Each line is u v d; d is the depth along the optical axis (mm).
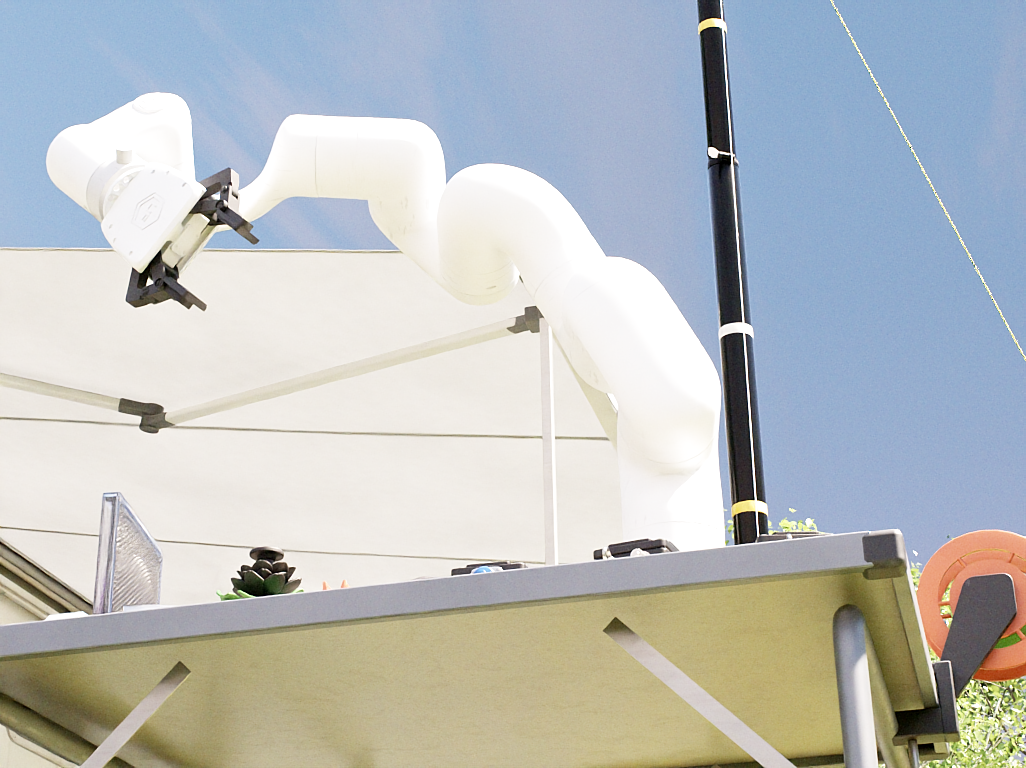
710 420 1718
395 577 5973
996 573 1645
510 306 4082
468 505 5271
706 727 1662
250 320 4315
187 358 4578
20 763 6462
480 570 1398
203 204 1779
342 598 1365
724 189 3541
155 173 1819
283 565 1491
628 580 1313
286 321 4295
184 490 5505
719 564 1300
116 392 4859
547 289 1858
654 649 1341
